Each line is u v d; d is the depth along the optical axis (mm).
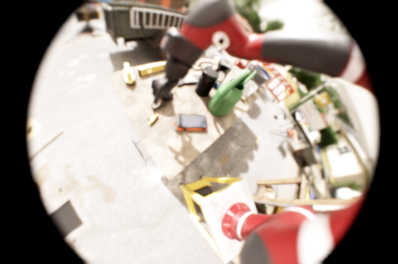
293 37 106
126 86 423
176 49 167
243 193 456
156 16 929
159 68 545
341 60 61
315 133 1744
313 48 88
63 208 352
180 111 490
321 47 77
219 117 580
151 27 1008
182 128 428
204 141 468
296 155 2393
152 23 997
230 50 210
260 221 252
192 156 413
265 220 243
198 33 144
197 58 202
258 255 75
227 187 462
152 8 1349
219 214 365
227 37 165
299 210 140
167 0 2852
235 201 420
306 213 124
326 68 90
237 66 1218
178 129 430
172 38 144
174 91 520
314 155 1913
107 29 937
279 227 101
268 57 171
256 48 179
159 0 3573
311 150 1988
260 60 200
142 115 399
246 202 437
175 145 405
